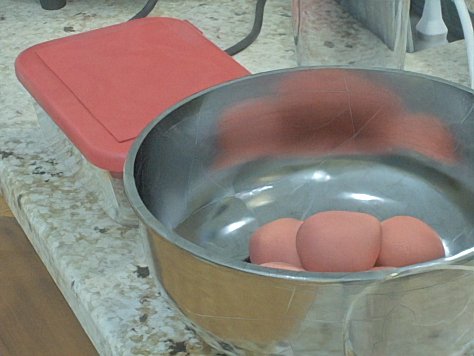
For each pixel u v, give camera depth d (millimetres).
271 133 676
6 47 930
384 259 612
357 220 598
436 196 663
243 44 901
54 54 769
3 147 795
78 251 688
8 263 1177
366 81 662
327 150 684
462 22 859
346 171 684
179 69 742
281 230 631
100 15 974
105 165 665
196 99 641
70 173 763
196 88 719
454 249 642
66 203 732
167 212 638
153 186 622
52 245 697
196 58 754
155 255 557
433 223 659
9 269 1170
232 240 661
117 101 709
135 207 551
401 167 675
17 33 951
